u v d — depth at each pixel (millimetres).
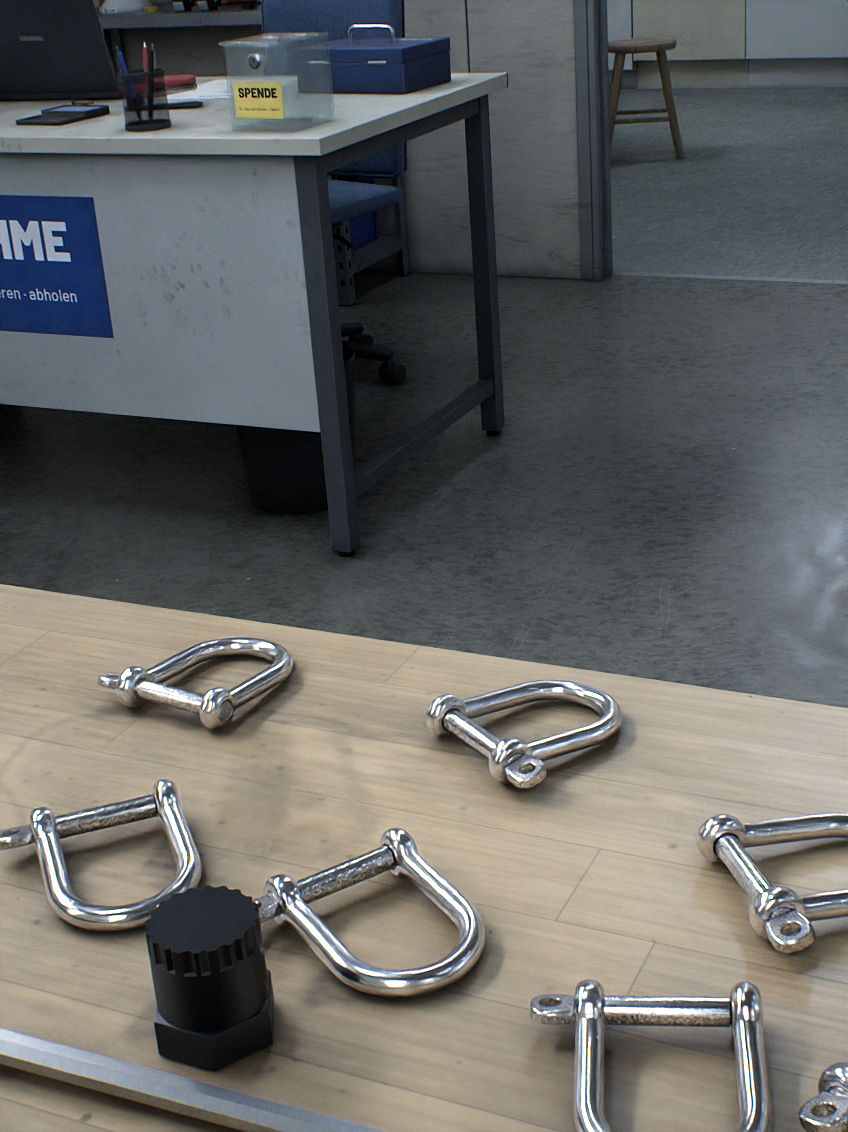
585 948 486
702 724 605
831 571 2773
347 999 471
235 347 2891
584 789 568
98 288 2967
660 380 3840
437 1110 426
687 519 3031
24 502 3352
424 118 3043
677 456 3350
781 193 5797
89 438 3716
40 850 536
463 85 3138
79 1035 464
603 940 489
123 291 2947
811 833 522
